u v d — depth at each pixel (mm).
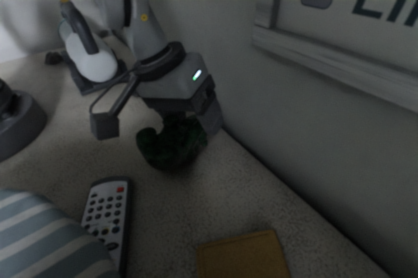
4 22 572
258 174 292
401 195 172
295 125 236
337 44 152
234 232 236
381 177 179
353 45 144
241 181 285
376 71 131
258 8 182
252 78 260
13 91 385
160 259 218
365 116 167
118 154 326
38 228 136
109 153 328
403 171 162
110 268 124
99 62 413
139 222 247
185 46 367
